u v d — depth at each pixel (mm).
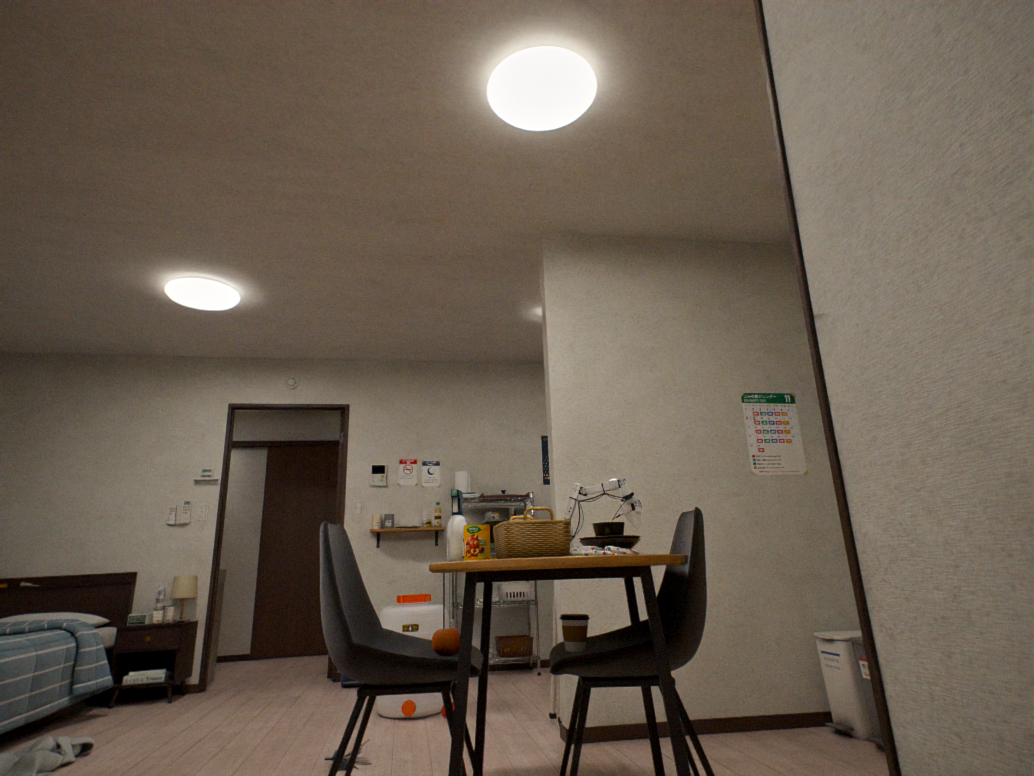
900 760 801
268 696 4158
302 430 6817
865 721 2690
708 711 2850
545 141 2692
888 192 827
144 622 4244
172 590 4435
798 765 2366
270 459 6635
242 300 4109
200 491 4808
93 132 2572
